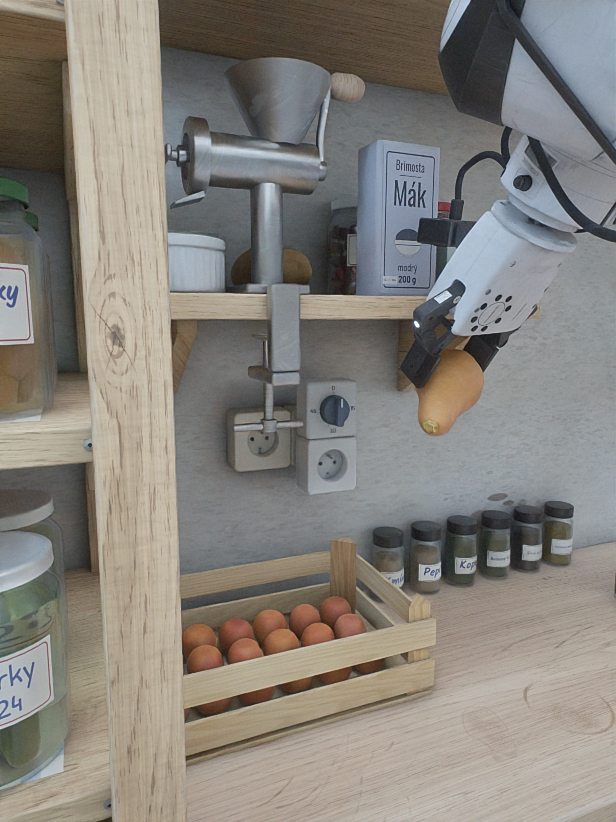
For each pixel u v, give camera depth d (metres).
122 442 0.292
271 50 0.638
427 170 0.586
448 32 0.327
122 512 0.297
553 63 0.303
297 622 0.685
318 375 0.758
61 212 0.616
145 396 0.293
